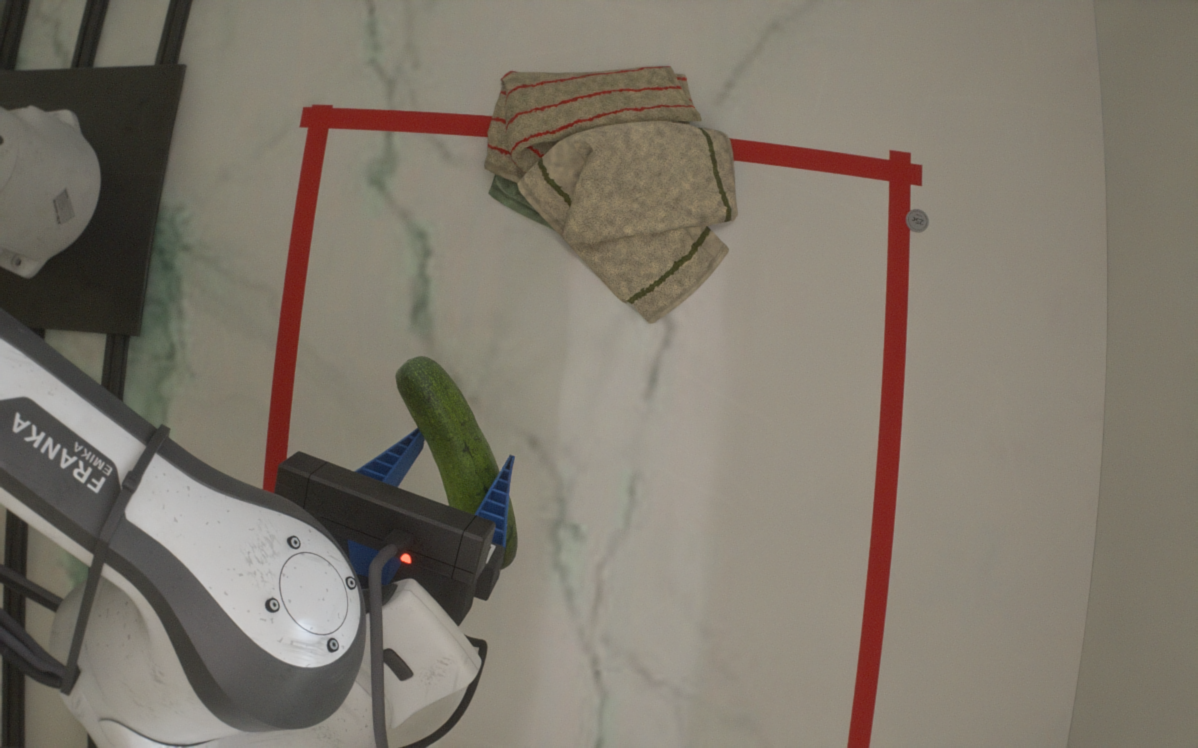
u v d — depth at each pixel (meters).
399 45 0.955
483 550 0.522
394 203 0.944
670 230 0.916
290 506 0.398
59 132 0.870
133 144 0.921
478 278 0.939
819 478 0.927
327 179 0.945
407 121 0.949
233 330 0.935
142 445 0.350
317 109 0.950
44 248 0.892
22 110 0.833
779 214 0.944
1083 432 0.931
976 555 0.922
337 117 0.949
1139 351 0.862
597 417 0.930
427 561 0.524
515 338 0.935
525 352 0.934
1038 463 0.928
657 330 0.936
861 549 0.923
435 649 0.486
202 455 0.927
